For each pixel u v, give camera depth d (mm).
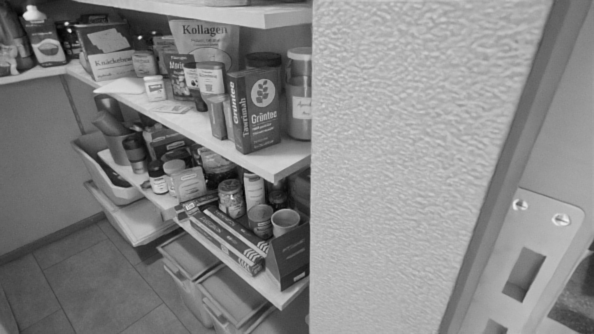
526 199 207
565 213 195
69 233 1756
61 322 1315
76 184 1711
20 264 1575
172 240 1250
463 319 252
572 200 191
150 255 1631
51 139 1560
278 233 872
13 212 1543
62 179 1653
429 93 199
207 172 1113
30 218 1604
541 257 229
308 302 1025
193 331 1285
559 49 150
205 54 948
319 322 401
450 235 228
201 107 815
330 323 384
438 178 217
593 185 181
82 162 1697
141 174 1236
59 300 1403
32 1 1338
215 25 934
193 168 1058
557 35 148
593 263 420
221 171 1117
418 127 212
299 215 944
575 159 182
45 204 1633
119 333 1277
